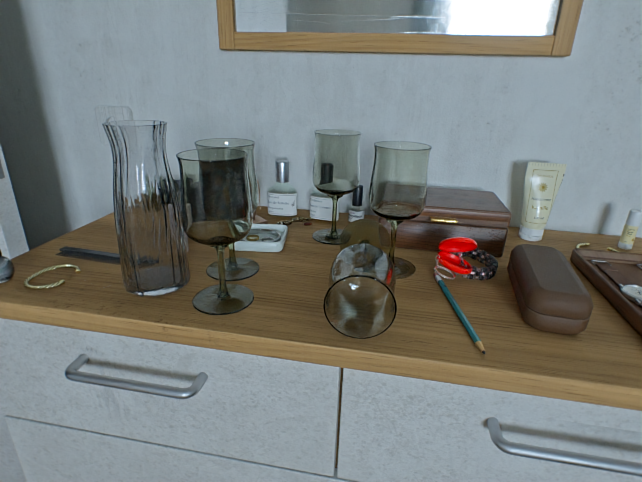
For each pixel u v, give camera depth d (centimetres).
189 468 54.6
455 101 71.4
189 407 50.3
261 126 79.4
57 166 91.3
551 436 42.0
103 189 91.3
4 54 83.7
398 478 48.2
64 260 58.0
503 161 73.6
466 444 44.5
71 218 95.9
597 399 37.7
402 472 47.8
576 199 73.8
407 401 43.8
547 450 38.8
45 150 90.4
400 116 74.0
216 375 47.5
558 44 63.7
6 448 94.6
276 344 42.2
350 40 68.9
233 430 50.4
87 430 56.2
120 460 56.7
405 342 42.1
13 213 71.6
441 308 48.6
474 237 62.6
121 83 81.4
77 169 90.7
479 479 46.0
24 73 84.5
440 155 75.3
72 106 85.2
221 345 43.6
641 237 74.1
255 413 48.6
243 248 62.2
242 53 75.0
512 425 42.4
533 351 41.3
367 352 40.5
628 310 46.4
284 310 47.2
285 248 64.3
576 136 70.0
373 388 44.0
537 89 68.4
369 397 44.5
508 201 76.1
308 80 74.6
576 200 73.8
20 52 82.9
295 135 78.9
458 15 65.6
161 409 51.3
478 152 73.9
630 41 63.7
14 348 52.2
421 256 62.9
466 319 45.3
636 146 68.9
